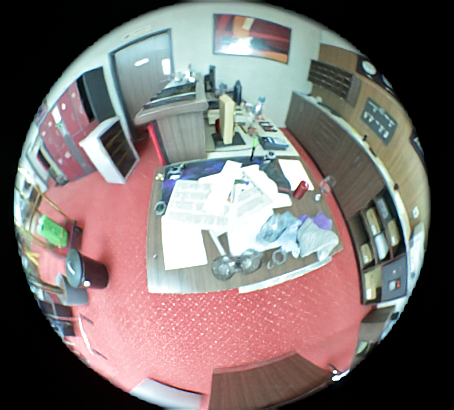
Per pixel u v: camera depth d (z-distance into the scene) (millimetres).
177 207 549
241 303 972
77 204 1446
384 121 396
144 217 1363
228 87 1591
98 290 878
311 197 584
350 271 992
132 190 1547
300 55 857
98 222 1307
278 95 1713
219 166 662
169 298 974
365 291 714
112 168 1320
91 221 1307
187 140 577
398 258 329
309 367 260
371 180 764
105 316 727
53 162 1038
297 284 1023
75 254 631
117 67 726
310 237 467
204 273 431
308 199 578
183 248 472
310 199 578
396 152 395
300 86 1468
